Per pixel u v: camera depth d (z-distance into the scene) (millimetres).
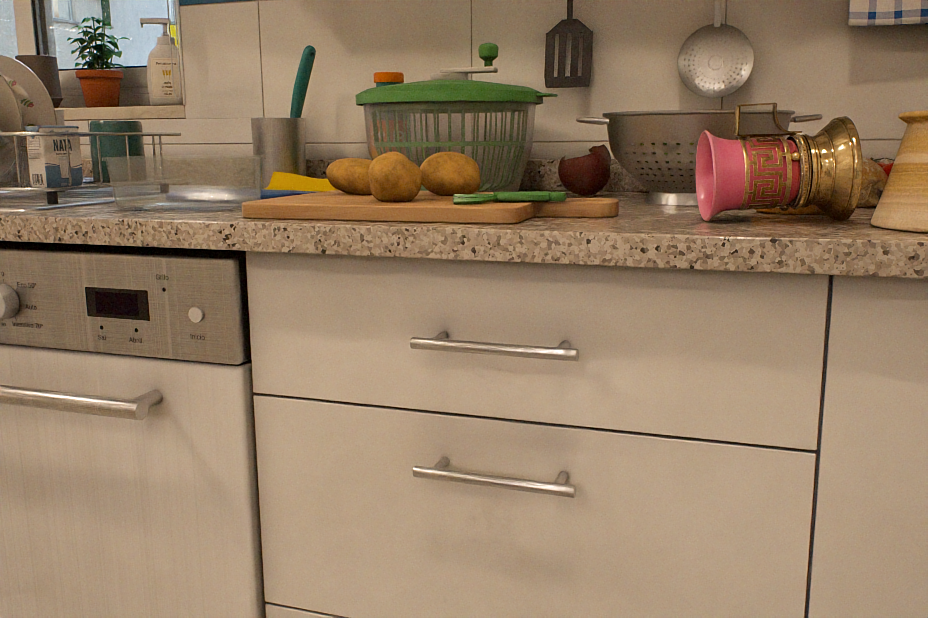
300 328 942
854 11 1156
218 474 997
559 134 1389
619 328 824
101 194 1406
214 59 1574
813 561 803
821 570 802
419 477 878
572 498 871
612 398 839
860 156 797
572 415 856
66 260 1010
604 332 829
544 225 841
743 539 821
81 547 1091
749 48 1242
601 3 1331
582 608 890
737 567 828
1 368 1081
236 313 948
